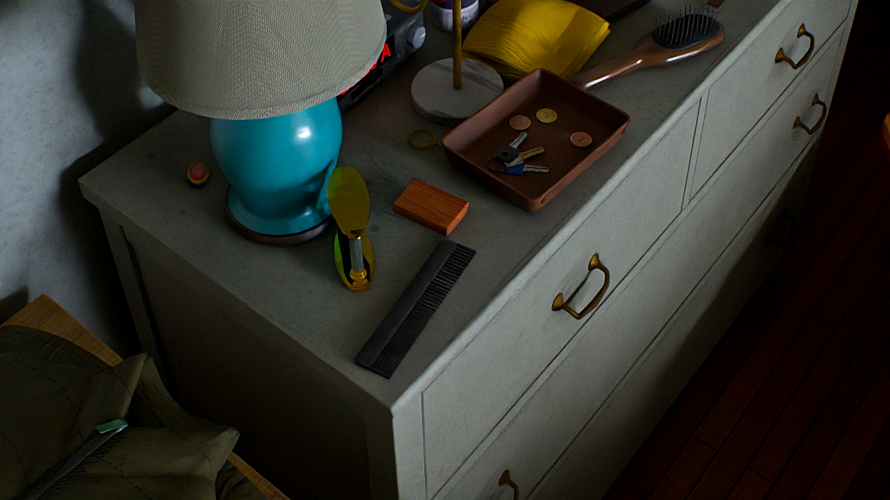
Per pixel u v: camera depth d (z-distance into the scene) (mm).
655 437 1945
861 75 2691
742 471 1889
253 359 1142
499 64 1270
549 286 1151
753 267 1933
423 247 1069
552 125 1191
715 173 1483
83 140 1181
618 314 1391
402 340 981
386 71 1258
